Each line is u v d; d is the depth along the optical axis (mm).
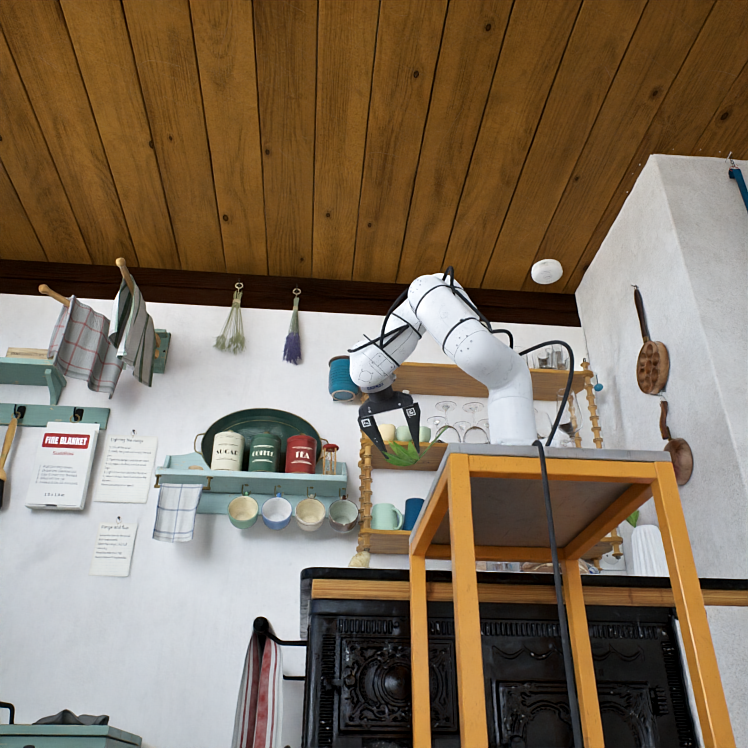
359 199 2219
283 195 2183
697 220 1921
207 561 1972
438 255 2425
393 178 2122
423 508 1171
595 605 1371
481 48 1750
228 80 1831
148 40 1734
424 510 1161
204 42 1739
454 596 880
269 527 1941
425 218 2269
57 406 2147
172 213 2253
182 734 1752
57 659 1810
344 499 1991
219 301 2435
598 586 1401
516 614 1347
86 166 2084
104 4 1655
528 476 968
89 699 1771
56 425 2089
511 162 2067
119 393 2209
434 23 1694
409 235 2338
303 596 1479
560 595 845
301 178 2122
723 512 1600
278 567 1982
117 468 2076
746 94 1863
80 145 2017
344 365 2214
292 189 2161
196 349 2316
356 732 1216
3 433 2104
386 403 1600
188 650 1850
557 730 1242
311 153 2039
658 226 1985
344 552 2021
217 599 1923
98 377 2034
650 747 1240
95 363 2006
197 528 2017
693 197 1966
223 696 1804
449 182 2135
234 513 1978
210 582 1944
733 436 1585
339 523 1931
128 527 1991
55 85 1845
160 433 2154
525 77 1821
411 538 1298
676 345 1851
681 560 913
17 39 1733
